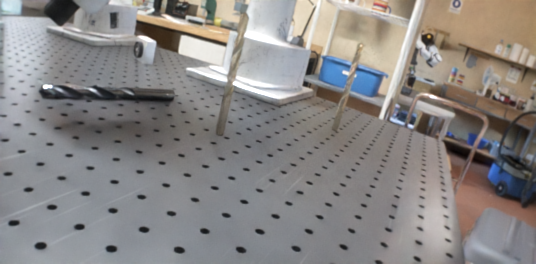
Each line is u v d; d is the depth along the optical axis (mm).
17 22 809
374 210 290
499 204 3068
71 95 368
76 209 196
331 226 250
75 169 236
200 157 306
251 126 423
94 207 203
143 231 201
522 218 2869
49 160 238
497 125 4368
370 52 2127
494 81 4068
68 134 285
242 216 235
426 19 4439
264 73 587
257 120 452
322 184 315
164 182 252
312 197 286
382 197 319
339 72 1863
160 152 296
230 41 599
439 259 239
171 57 752
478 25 4166
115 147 284
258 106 521
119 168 254
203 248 195
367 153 435
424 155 498
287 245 216
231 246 203
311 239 229
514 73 4111
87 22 724
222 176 283
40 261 152
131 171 254
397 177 380
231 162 312
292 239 224
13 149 238
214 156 315
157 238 192
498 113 3904
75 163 244
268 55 575
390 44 2063
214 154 320
